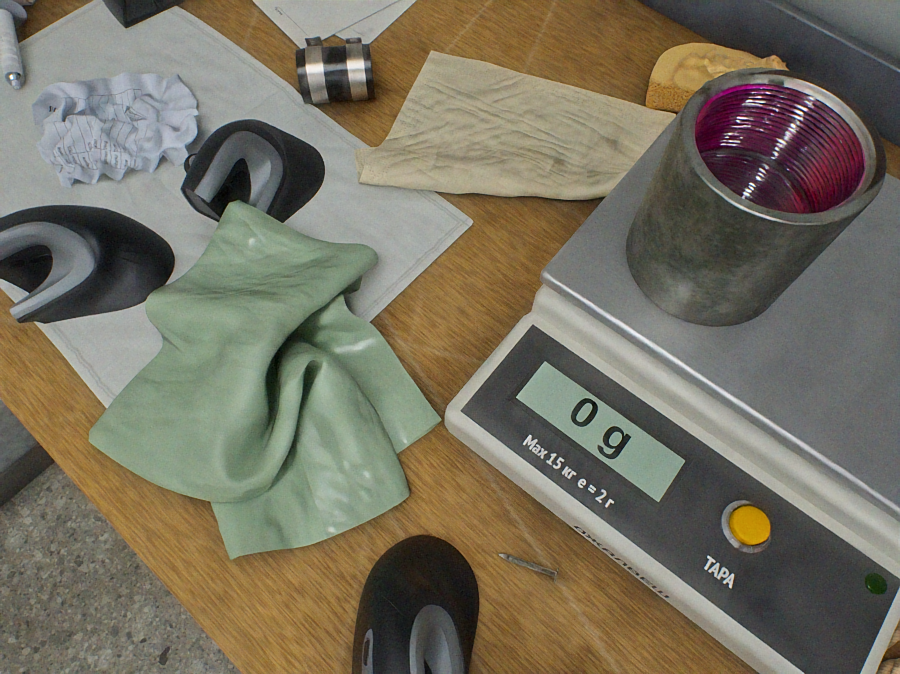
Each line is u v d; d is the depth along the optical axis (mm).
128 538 409
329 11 620
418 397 441
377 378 451
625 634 390
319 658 381
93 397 448
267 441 414
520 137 554
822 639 350
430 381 459
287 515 413
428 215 519
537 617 393
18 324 471
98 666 1170
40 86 571
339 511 407
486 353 469
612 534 374
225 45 598
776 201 396
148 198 518
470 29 615
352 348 463
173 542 408
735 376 380
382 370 453
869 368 384
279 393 406
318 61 532
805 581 363
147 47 595
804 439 365
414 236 510
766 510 380
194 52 593
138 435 413
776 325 396
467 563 402
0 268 440
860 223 430
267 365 394
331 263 454
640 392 411
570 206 528
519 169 522
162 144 539
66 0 621
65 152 519
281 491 421
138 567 1244
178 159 528
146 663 1173
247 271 460
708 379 380
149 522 413
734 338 391
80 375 454
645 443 395
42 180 527
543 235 515
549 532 415
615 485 384
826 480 371
